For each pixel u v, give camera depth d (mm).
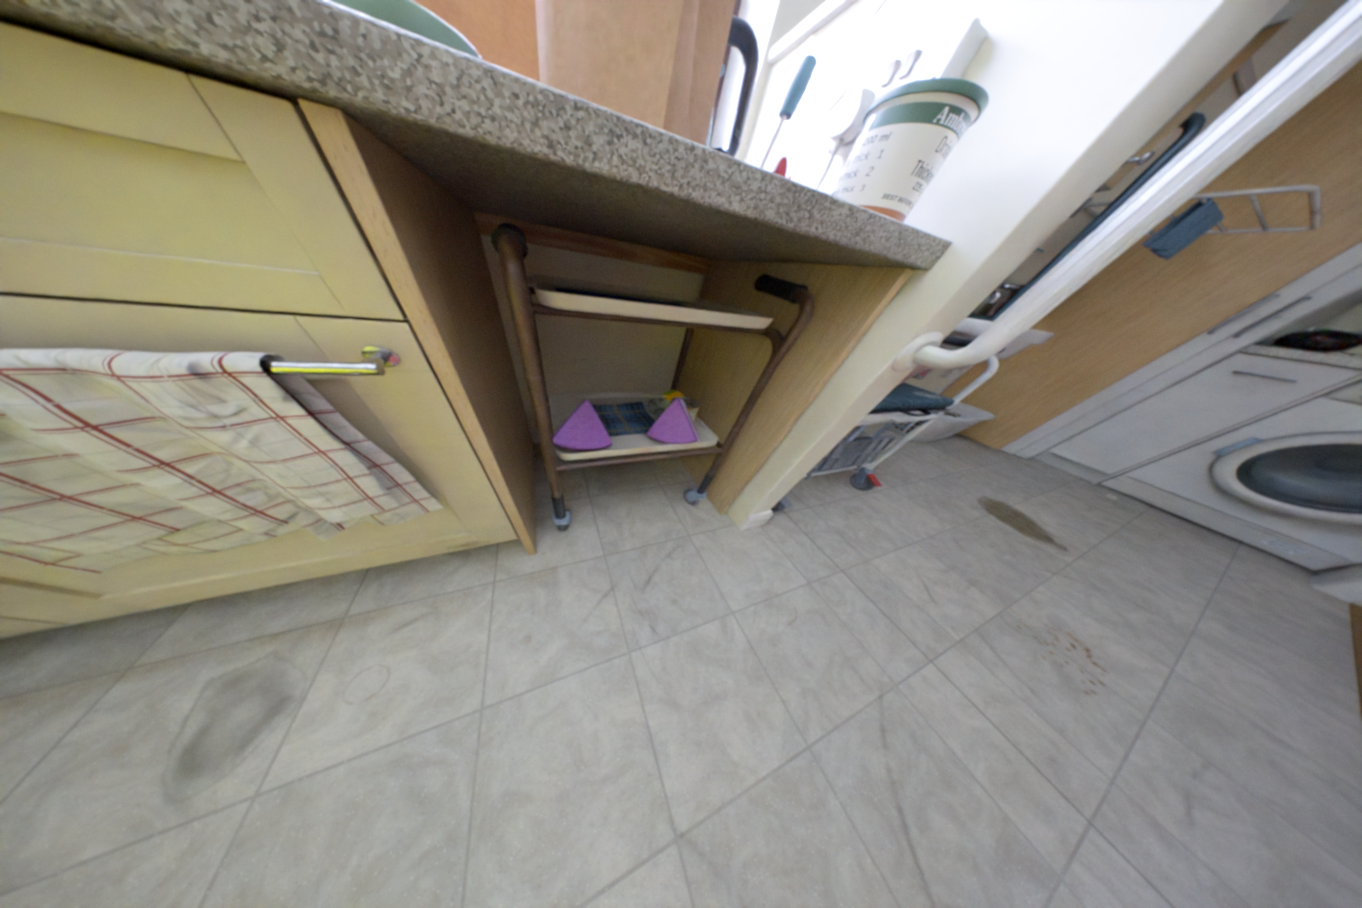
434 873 322
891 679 560
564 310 364
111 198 155
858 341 442
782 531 866
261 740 385
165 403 185
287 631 489
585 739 429
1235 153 212
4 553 252
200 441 221
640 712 465
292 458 243
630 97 221
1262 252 1012
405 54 140
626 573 673
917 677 569
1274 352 1064
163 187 158
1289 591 967
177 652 447
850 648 599
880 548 864
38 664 415
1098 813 440
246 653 458
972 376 1746
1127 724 551
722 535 818
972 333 860
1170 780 487
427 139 181
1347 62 181
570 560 681
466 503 447
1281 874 413
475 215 535
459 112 158
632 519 821
